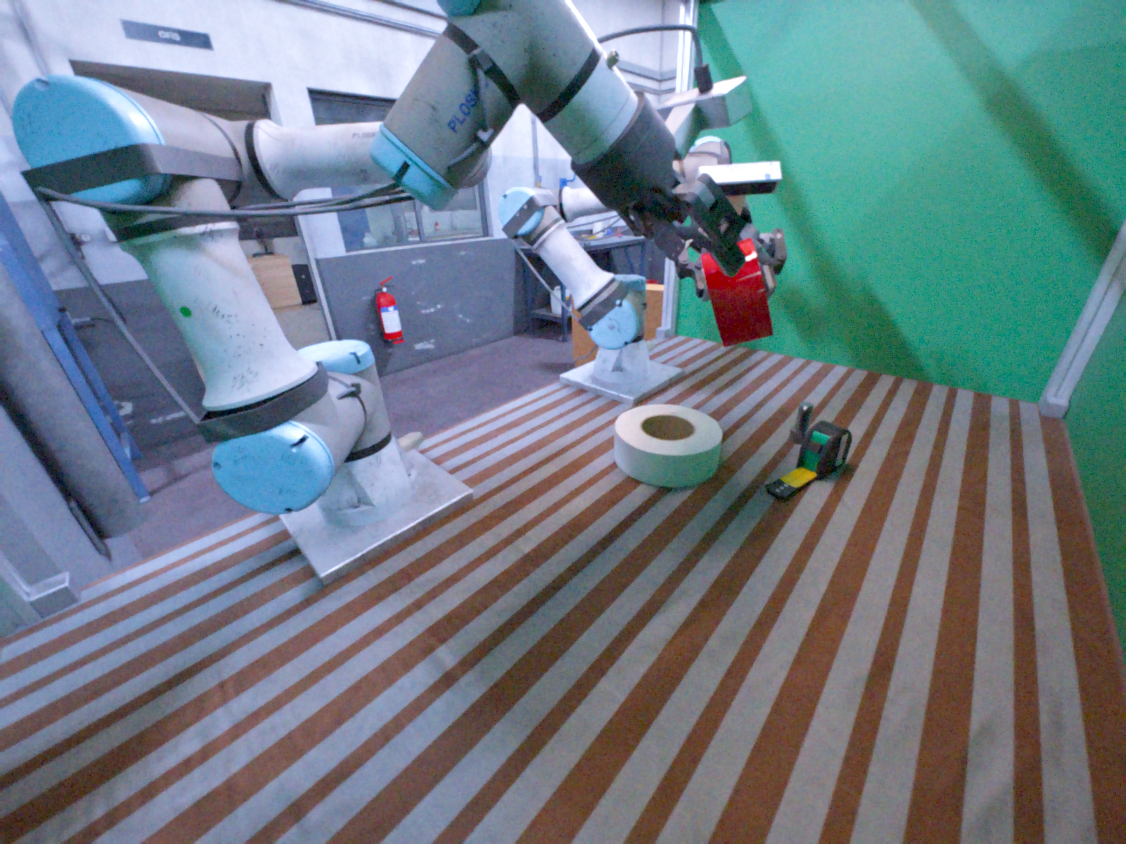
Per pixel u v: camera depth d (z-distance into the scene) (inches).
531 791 11.06
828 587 16.46
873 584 16.47
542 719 12.65
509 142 151.18
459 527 20.56
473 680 13.80
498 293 166.08
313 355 18.12
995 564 17.02
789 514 20.36
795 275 37.68
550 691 13.39
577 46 10.47
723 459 24.92
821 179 33.95
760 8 32.85
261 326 13.11
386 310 129.24
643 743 11.96
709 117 12.90
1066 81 23.99
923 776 10.90
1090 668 13.08
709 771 11.28
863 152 31.56
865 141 31.26
